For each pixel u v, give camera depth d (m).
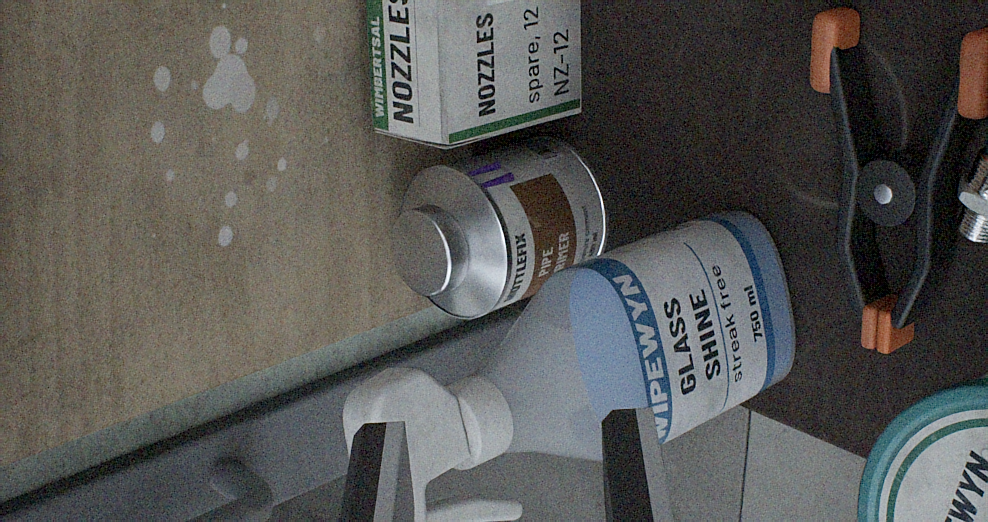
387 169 0.876
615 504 0.238
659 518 0.232
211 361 0.822
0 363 0.729
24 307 0.730
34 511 0.860
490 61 0.791
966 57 0.650
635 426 0.257
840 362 0.768
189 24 0.752
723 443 2.000
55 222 0.729
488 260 0.809
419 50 0.777
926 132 0.701
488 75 0.792
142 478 0.909
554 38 0.822
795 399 0.794
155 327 0.789
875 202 0.702
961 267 0.705
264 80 0.795
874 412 0.760
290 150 0.820
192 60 0.759
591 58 0.837
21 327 0.731
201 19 0.756
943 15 0.680
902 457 0.550
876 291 0.727
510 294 0.824
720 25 0.769
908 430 0.545
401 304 0.916
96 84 0.724
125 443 0.913
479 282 0.818
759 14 0.750
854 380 0.764
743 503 2.002
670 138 0.811
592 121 0.848
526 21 0.804
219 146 0.786
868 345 0.723
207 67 0.766
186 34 0.752
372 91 0.812
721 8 0.766
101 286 0.758
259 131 0.802
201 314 0.808
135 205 0.759
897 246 0.727
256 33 0.782
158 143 0.758
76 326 0.754
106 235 0.751
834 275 0.757
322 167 0.840
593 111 0.845
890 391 0.750
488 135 0.804
